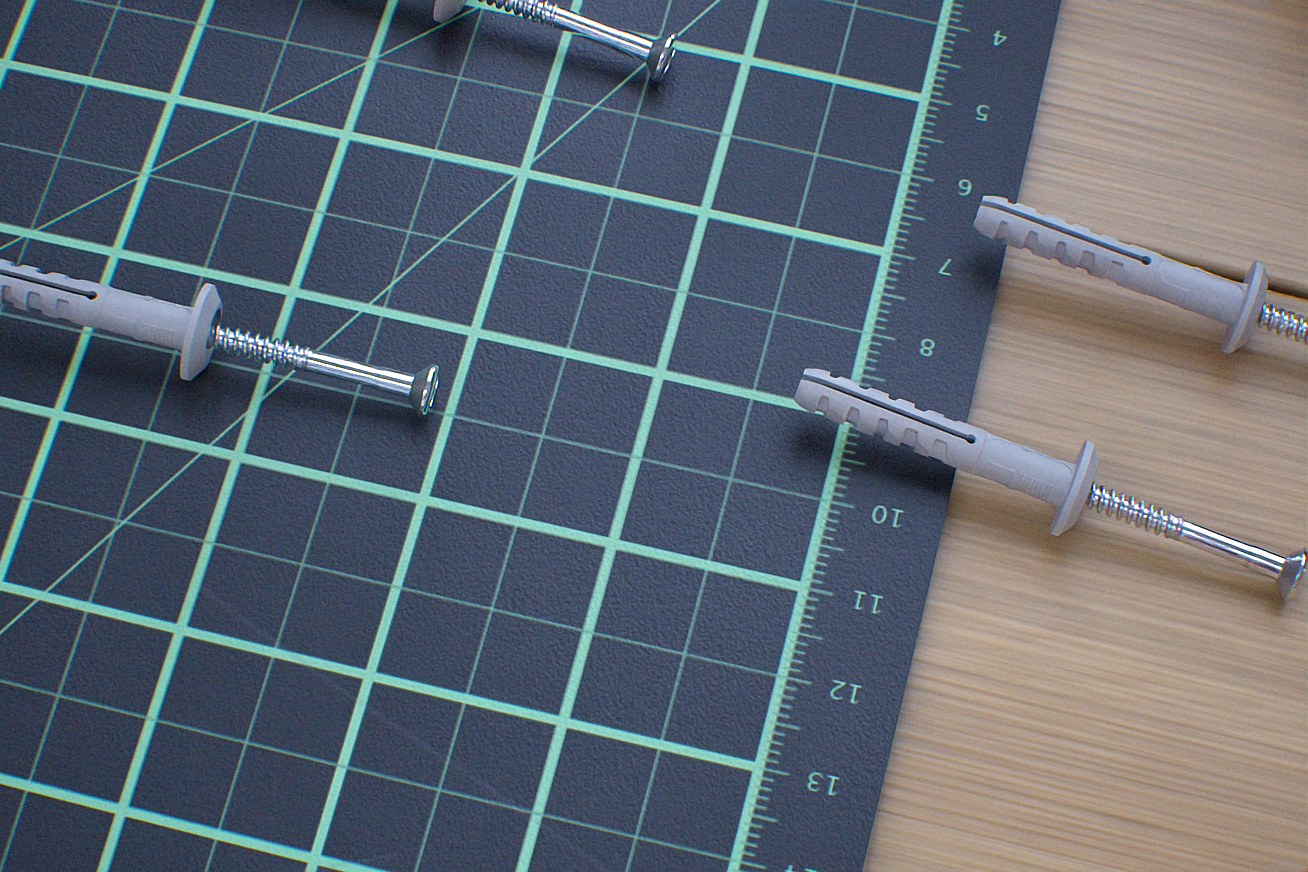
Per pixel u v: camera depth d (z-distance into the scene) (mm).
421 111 439
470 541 412
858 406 411
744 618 408
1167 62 447
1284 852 398
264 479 415
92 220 432
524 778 398
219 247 430
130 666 404
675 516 414
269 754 399
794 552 412
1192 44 449
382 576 410
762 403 421
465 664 405
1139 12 451
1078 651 409
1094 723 405
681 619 408
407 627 407
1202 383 426
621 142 437
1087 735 404
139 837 394
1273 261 434
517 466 417
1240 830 399
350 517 413
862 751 400
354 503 414
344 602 408
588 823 396
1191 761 403
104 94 440
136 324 414
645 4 447
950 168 436
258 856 394
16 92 440
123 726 401
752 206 433
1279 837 399
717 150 437
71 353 423
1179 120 443
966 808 400
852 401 411
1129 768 403
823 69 443
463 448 418
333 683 403
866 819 397
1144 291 423
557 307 426
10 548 411
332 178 435
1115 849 398
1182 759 403
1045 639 410
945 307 427
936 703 406
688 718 402
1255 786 402
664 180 435
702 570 411
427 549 411
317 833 395
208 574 410
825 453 418
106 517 413
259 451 417
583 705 403
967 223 433
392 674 404
